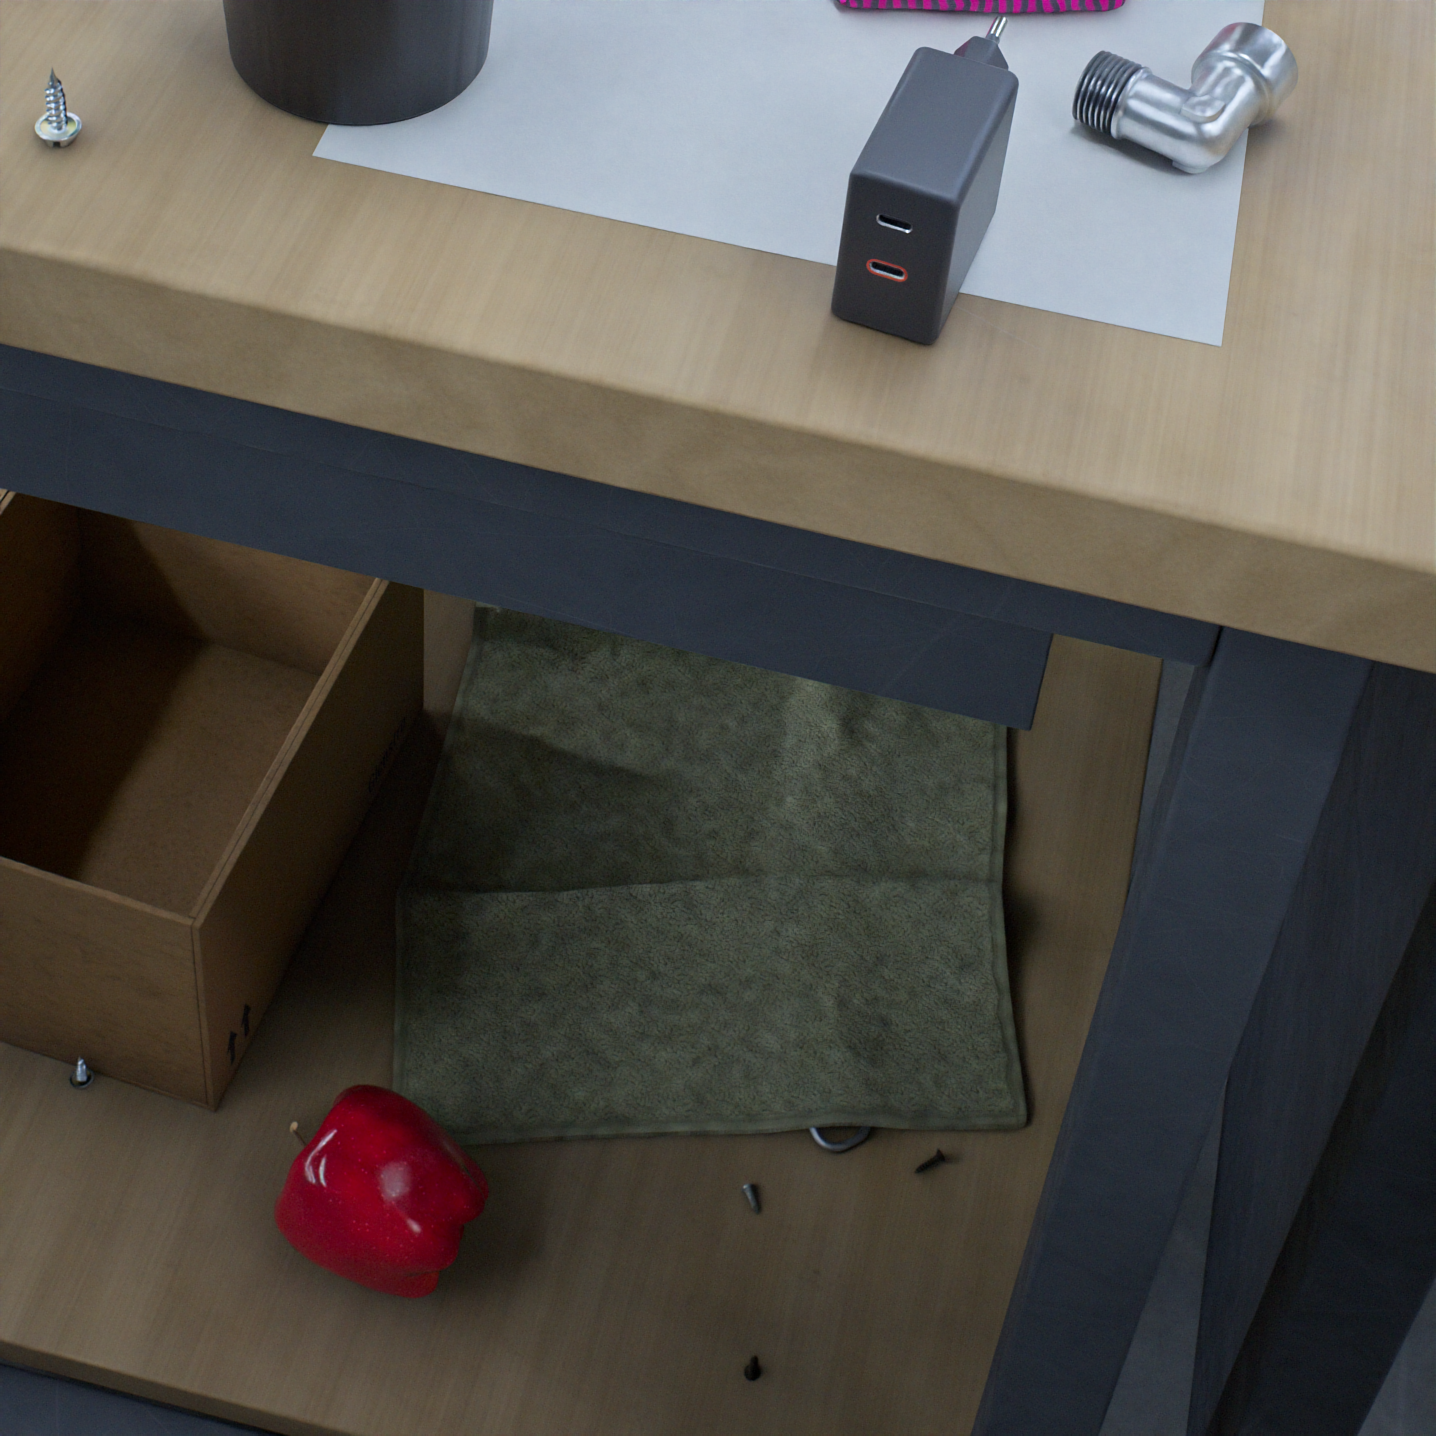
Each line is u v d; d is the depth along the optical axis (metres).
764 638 0.797
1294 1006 1.231
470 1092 1.306
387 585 1.348
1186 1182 0.858
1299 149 0.753
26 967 1.253
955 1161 1.311
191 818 1.405
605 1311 1.236
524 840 1.418
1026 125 0.747
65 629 1.487
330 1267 1.205
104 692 1.459
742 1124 1.309
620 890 1.377
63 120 0.695
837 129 0.737
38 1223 1.237
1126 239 0.716
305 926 1.359
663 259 0.691
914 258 0.660
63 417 0.800
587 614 0.807
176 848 1.391
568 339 0.666
